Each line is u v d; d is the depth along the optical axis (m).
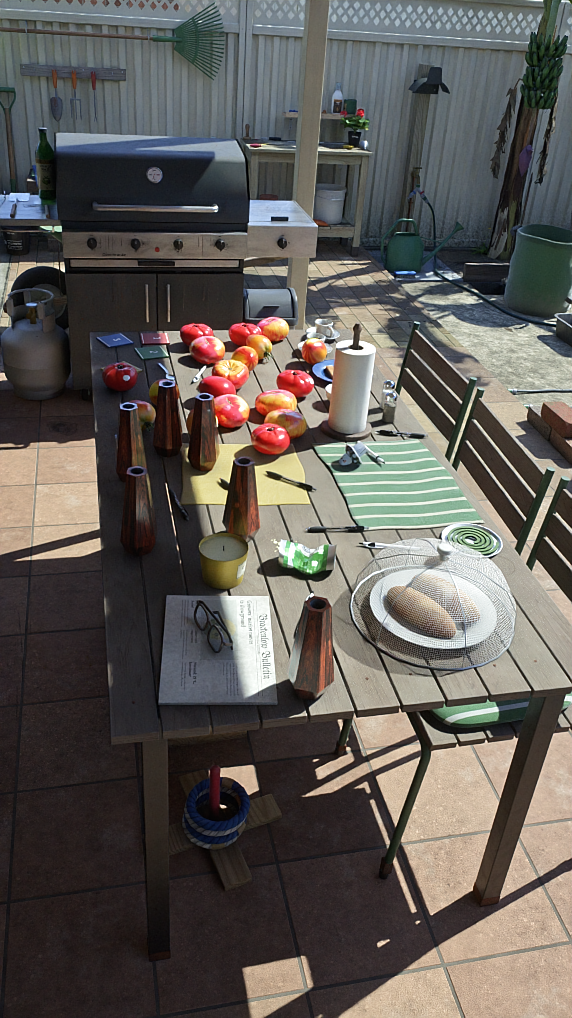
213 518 1.924
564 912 1.969
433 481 2.125
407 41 6.214
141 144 3.669
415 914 1.940
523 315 5.874
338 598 1.705
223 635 1.578
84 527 3.172
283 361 2.729
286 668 1.524
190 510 1.946
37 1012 1.706
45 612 2.747
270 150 5.955
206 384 2.384
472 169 6.856
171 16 5.843
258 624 1.611
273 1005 1.748
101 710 2.405
